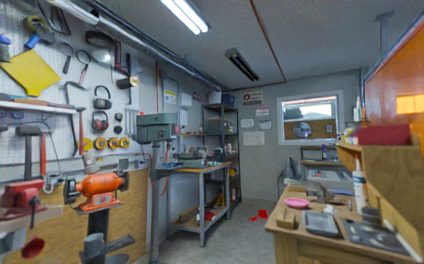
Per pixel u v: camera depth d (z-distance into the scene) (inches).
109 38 73.01
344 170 139.61
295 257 36.10
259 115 164.08
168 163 80.03
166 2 58.42
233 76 141.81
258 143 163.38
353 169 64.65
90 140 73.88
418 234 29.68
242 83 160.17
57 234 66.61
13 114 57.56
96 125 73.49
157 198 82.73
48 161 65.14
